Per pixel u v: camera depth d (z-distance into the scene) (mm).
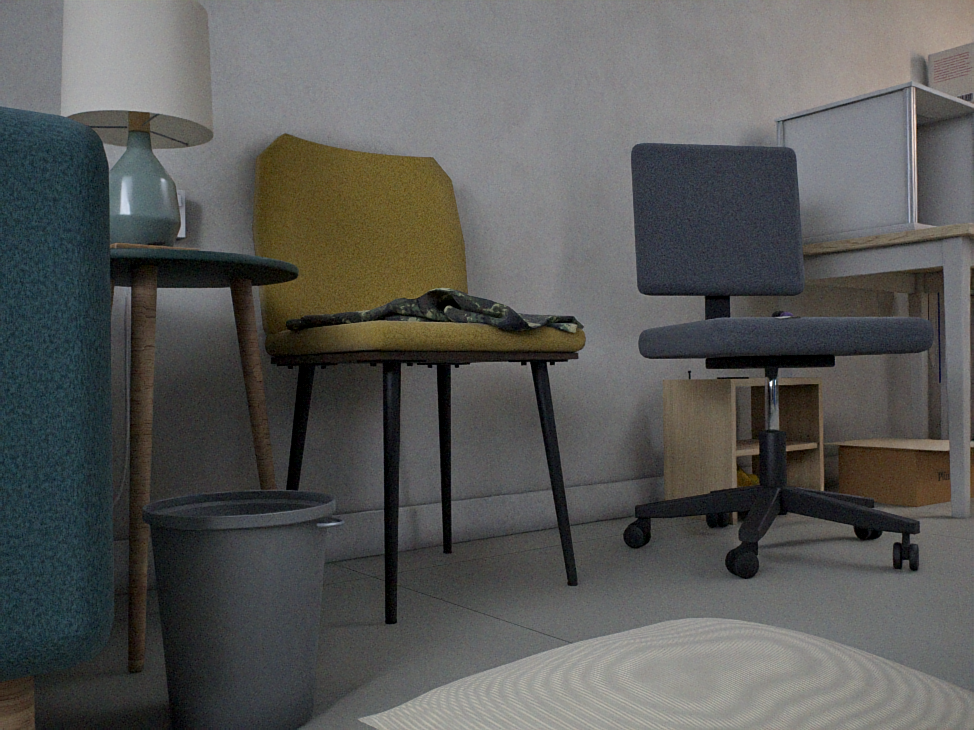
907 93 2387
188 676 934
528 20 2198
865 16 3141
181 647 935
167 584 939
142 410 1207
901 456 2508
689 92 2562
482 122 2107
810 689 691
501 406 2131
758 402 2614
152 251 1174
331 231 1787
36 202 702
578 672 749
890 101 2429
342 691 1087
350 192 1834
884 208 2444
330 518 1073
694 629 850
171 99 1254
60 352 711
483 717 722
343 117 1884
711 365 1999
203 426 1694
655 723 645
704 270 2119
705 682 699
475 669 1161
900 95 2407
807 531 2123
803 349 1687
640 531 1934
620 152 2387
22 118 705
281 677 948
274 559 933
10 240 691
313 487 1831
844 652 776
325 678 1134
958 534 2058
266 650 935
